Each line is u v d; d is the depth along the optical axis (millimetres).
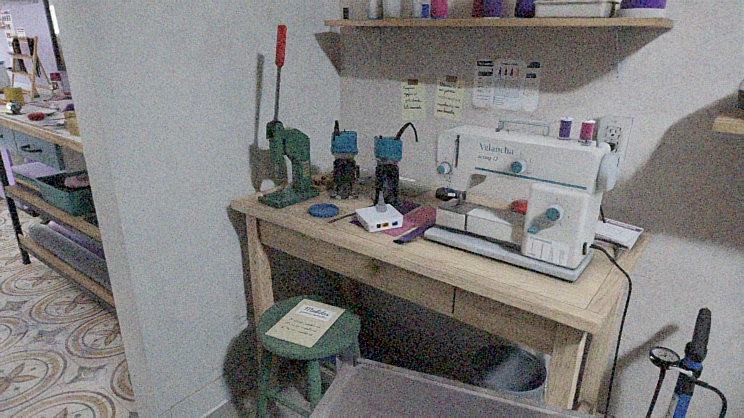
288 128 1449
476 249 1139
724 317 1266
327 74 1775
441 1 1377
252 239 1536
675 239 1285
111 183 1243
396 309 1994
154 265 1385
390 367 734
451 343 1863
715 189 1199
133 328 1429
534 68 1384
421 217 1383
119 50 1176
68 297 2390
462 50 1504
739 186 1168
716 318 1278
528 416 661
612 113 1294
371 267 1218
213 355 1642
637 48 1218
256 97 1540
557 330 970
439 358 1914
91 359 1939
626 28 1167
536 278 1043
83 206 2148
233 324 1684
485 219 1143
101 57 1145
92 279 2237
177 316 1489
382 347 2041
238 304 1681
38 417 1645
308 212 1410
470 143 1099
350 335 1343
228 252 1593
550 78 1366
